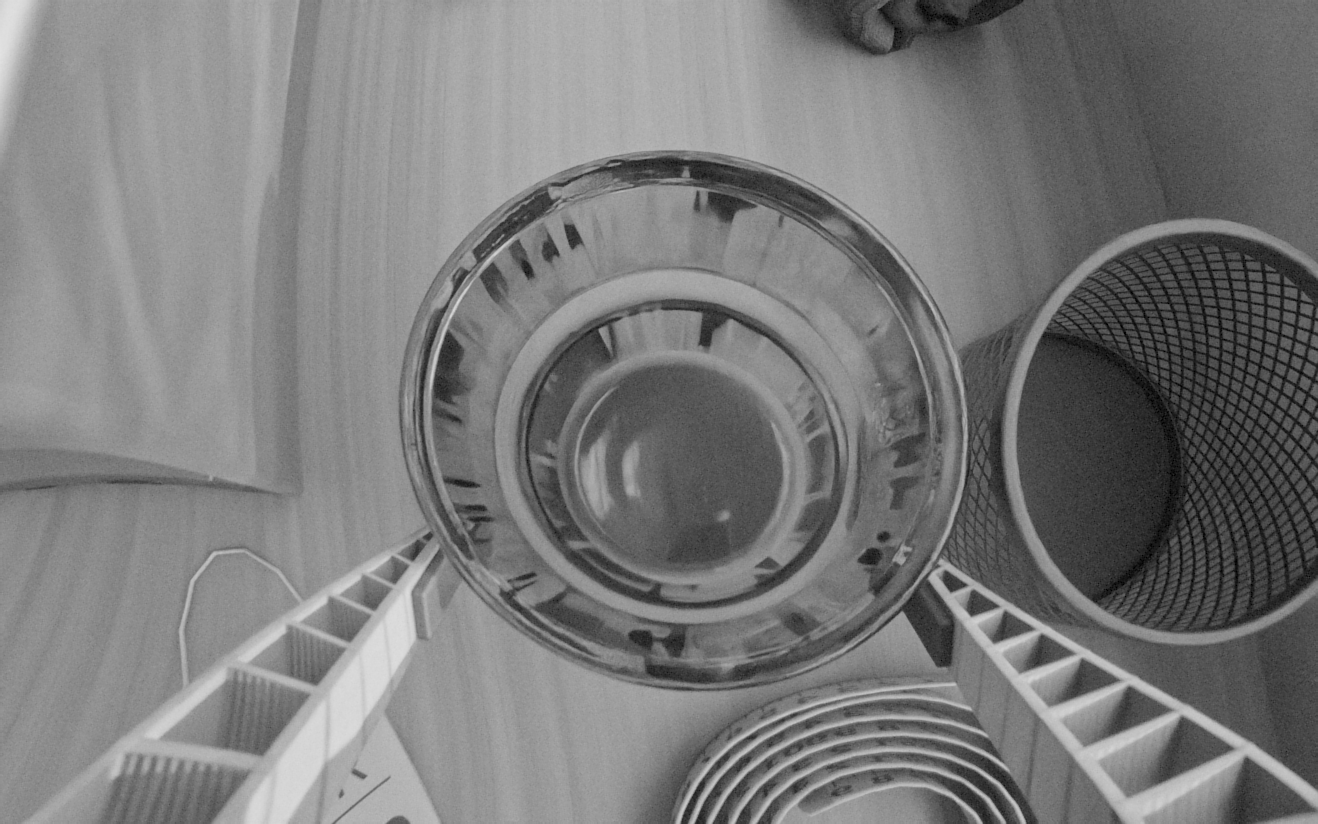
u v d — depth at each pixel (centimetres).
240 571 17.7
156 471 17.3
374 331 22.2
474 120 25.8
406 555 11.0
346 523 19.3
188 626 16.8
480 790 16.4
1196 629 13.4
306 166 24.0
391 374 21.7
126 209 5.6
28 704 15.8
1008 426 14.6
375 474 20.2
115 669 16.2
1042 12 30.8
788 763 16.7
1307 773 23.7
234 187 11.2
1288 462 27.7
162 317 6.6
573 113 26.5
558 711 17.9
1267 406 29.3
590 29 27.9
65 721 15.8
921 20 27.9
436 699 17.3
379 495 19.9
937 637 10.8
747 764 16.8
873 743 17.8
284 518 18.8
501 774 16.7
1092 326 23.6
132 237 5.8
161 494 18.2
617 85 27.1
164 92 6.9
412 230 23.8
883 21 27.9
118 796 5.7
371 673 7.7
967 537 21.9
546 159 25.6
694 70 27.8
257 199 13.7
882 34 27.8
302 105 21.9
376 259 23.2
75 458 16.9
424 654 17.9
